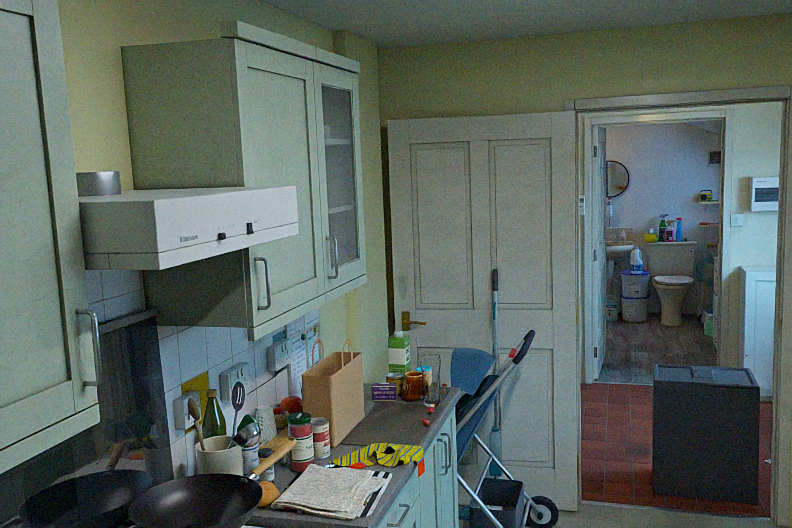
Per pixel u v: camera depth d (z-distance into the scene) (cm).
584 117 583.0
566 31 364.9
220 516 197.9
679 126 829.3
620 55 364.3
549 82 375.1
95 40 185.6
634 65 363.3
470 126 376.5
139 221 130.9
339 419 253.2
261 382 269.6
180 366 220.0
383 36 356.6
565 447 390.7
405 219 389.7
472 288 389.2
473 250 385.2
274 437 256.2
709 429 399.0
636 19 340.5
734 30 349.6
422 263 391.8
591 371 609.7
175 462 217.9
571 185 371.2
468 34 360.9
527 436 394.3
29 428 122.1
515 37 376.4
